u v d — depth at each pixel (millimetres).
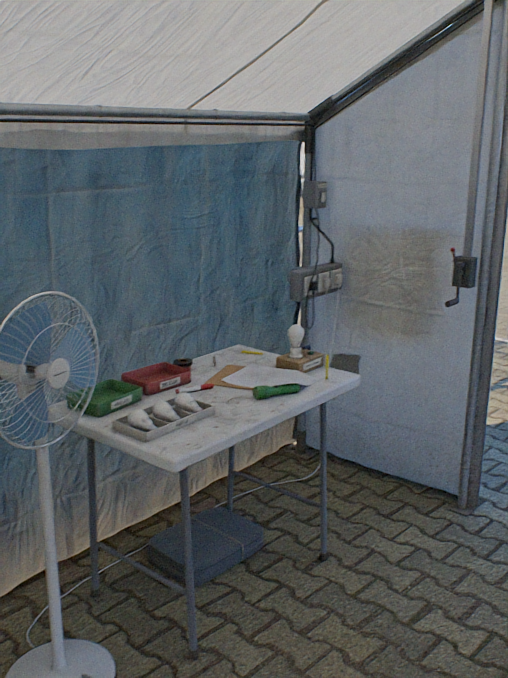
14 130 2244
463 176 2964
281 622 2480
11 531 2546
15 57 1956
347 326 3466
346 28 2576
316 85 3037
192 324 3079
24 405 1822
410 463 3409
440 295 3150
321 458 2733
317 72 2904
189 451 2043
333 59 2835
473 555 2886
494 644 2382
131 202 2692
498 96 2744
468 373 3145
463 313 3107
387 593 2639
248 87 2766
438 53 2912
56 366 1894
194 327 3088
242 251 3257
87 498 2789
